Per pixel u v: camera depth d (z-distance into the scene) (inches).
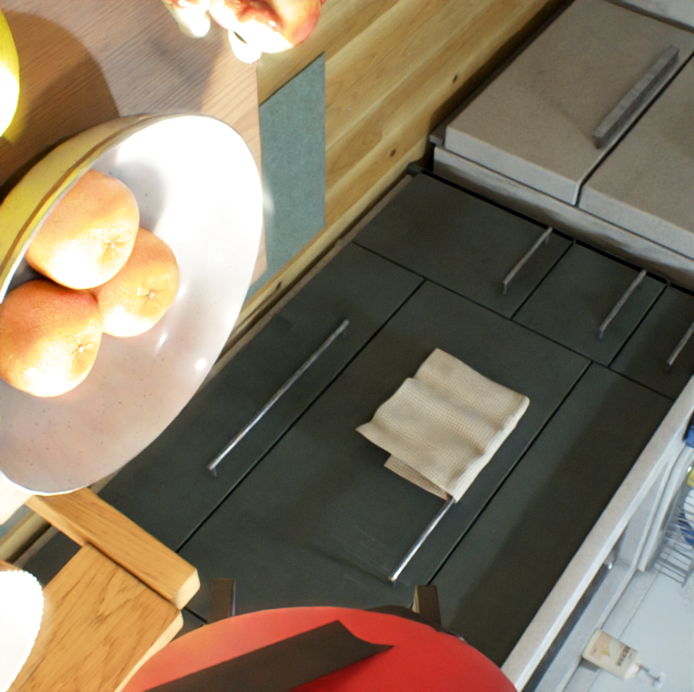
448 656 7.79
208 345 29.15
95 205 23.73
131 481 87.52
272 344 96.47
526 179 107.40
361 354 95.95
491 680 7.86
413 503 86.72
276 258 96.96
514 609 81.26
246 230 28.23
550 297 100.47
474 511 86.37
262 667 7.05
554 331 97.96
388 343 96.77
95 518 34.34
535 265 102.92
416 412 90.35
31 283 24.93
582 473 88.73
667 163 106.31
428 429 89.08
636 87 111.29
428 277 101.74
